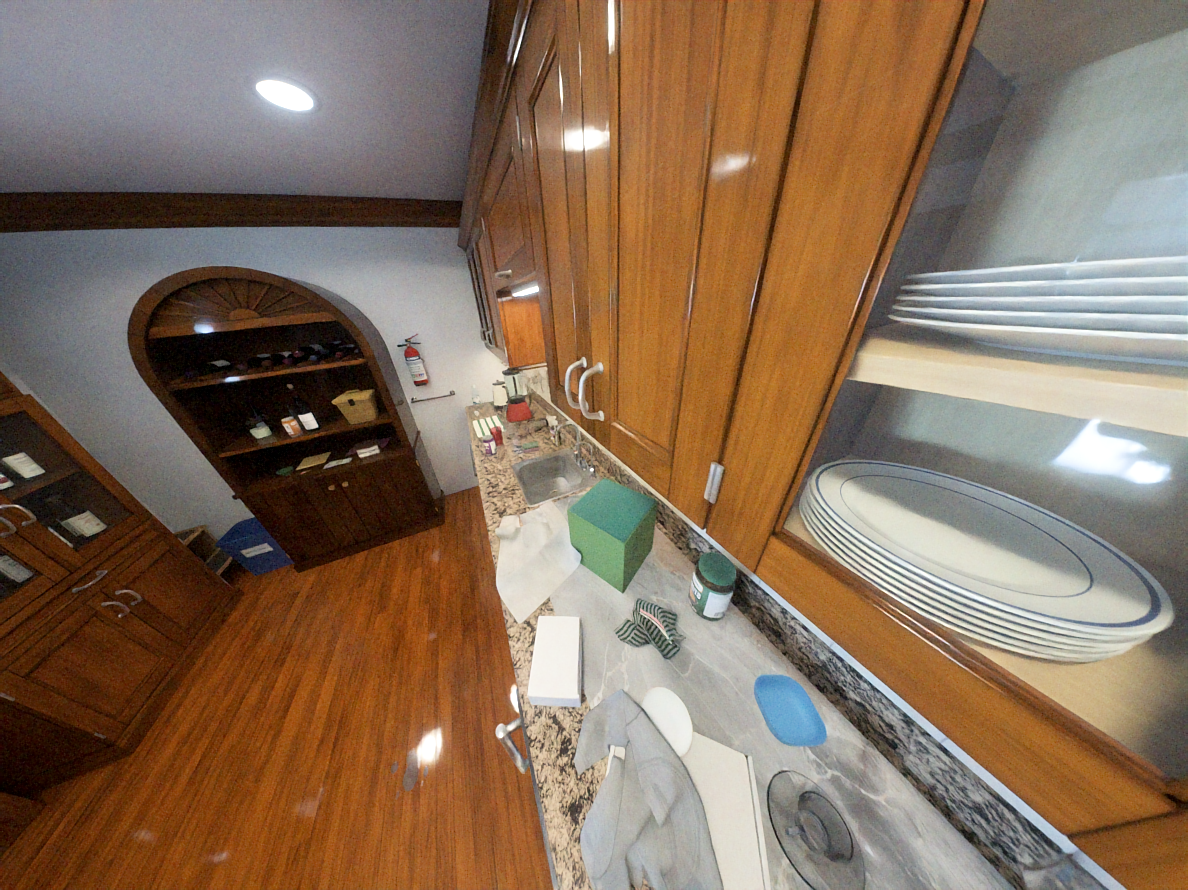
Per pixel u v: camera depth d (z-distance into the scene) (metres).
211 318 1.279
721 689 0.539
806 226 0.162
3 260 1.146
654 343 0.327
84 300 1.295
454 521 2.273
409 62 0.737
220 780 1.005
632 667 0.585
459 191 1.581
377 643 1.442
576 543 0.802
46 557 1.008
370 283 1.763
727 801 0.392
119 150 0.918
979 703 0.140
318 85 0.775
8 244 1.137
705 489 0.298
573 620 0.636
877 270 0.142
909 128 0.118
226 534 1.805
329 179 1.300
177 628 1.371
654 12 0.220
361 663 1.359
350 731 1.125
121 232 1.266
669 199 0.256
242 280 1.274
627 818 0.374
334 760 1.047
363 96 0.835
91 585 1.110
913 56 0.112
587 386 0.524
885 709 0.437
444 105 0.910
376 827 0.893
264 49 0.650
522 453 1.509
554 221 0.495
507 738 0.580
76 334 1.324
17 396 1.033
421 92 0.845
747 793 0.397
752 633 0.625
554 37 0.344
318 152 1.085
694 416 0.287
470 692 1.225
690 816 0.375
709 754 0.437
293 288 1.338
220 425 1.562
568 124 0.365
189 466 1.727
